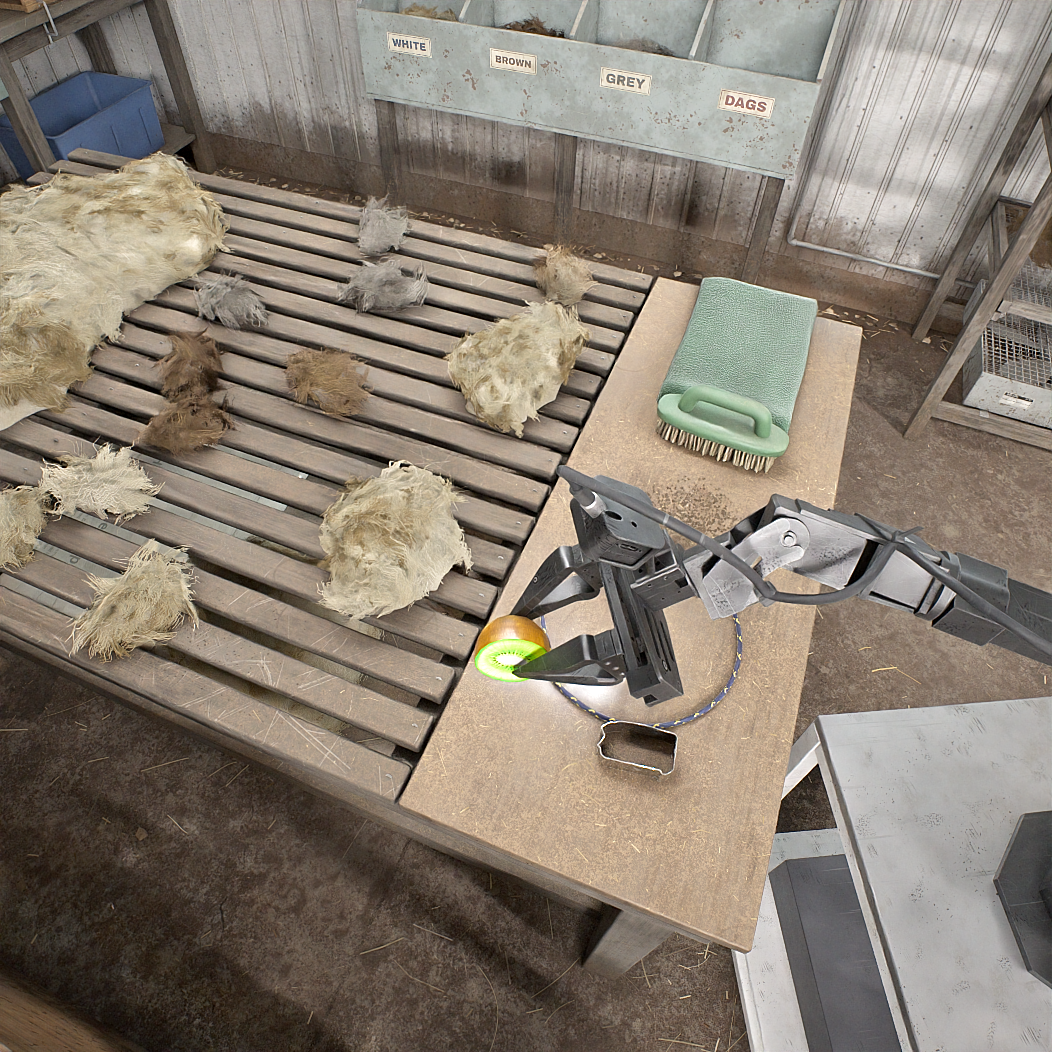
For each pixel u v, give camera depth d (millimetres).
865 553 467
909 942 682
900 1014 661
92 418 1015
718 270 2647
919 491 2033
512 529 906
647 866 668
